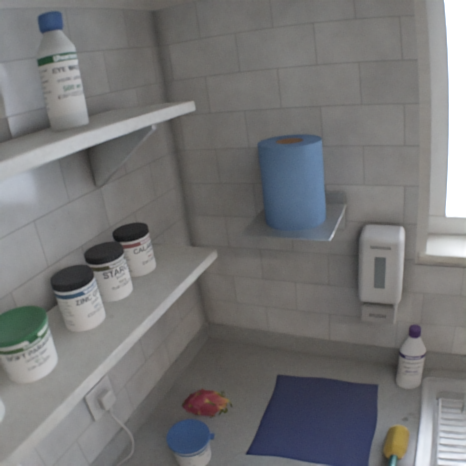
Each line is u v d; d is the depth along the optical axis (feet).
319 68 3.075
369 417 3.279
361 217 3.418
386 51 2.819
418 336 3.297
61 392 1.836
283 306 4.112
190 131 3.760
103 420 3.077
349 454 2.965
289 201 2.950
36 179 2.450
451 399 3.264
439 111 3.185
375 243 3.131
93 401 2.933
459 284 3.269
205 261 3.003
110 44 2.966
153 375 3.718
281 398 3.660
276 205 3.015
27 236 2.408
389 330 3.724
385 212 3.314
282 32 3.073
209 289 4.420
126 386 3.350
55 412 1.719
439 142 3.284
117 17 3.002
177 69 3.562
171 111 2.499
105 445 3.091
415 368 3.385
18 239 2.345
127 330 2.279
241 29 3.191
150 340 3.662
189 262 2.991
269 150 2.872
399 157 3.093
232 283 4.260
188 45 3.428
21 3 2.199
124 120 2.108
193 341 4.348
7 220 2.266
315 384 3.764
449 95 3.099
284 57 3.150
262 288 4.129
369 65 2.912
